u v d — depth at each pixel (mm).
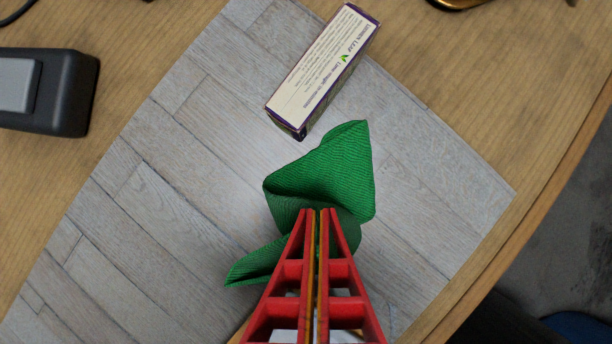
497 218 266
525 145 267
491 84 267
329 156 260
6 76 217
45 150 274
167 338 271
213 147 269
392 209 267
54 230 272
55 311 273
